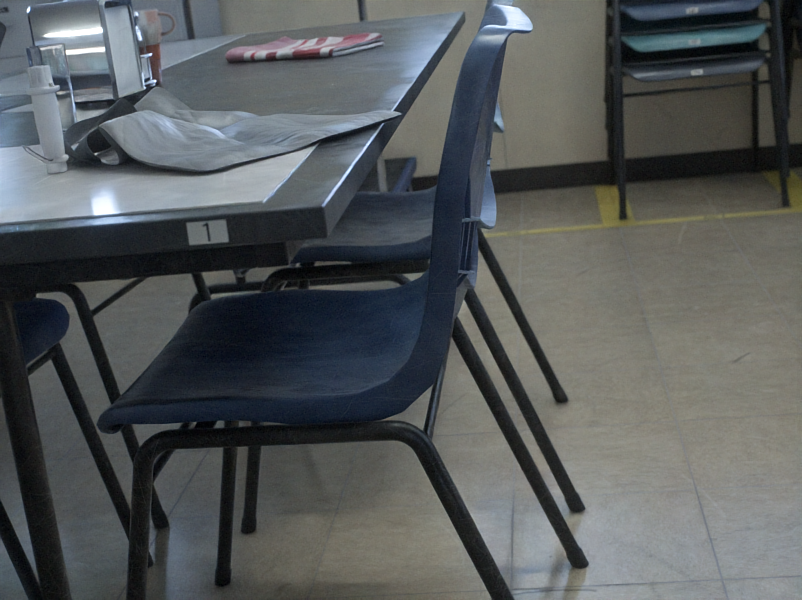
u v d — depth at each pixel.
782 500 2.029
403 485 2.238
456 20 2.667
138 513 1.390
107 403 2.827
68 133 1.258
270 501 2.233
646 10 3.791
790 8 4.100
